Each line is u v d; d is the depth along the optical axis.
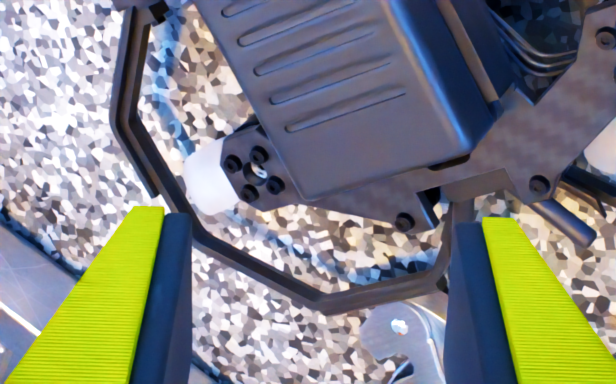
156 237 0.096
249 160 0.252
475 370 0.087
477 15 0.212
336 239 0.290
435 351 0.278
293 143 0.220
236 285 0.310
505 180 0.235
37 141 0.317
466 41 0.209
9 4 0.300
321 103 0.214
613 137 0.233
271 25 0.212
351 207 0.247
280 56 0.213
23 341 0.316
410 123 0.208
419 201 0.239
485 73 0.210
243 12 0.212
